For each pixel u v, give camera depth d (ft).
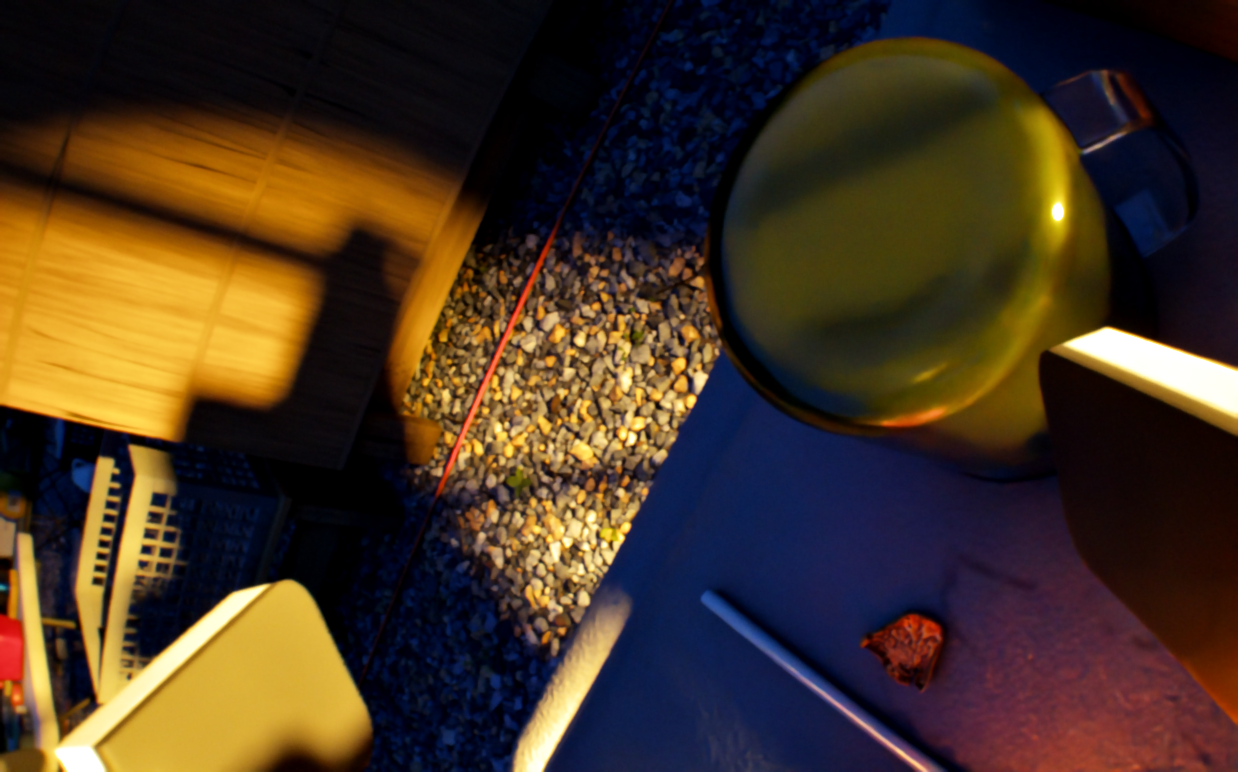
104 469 5.397
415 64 4.348
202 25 3.536
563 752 1.044
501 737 4.727
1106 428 0.201
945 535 0.772
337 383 4.911
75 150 3.383
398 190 4.629
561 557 4.663
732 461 0.963
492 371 5.382
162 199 3.797
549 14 4.927
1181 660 0.175
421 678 5.358
